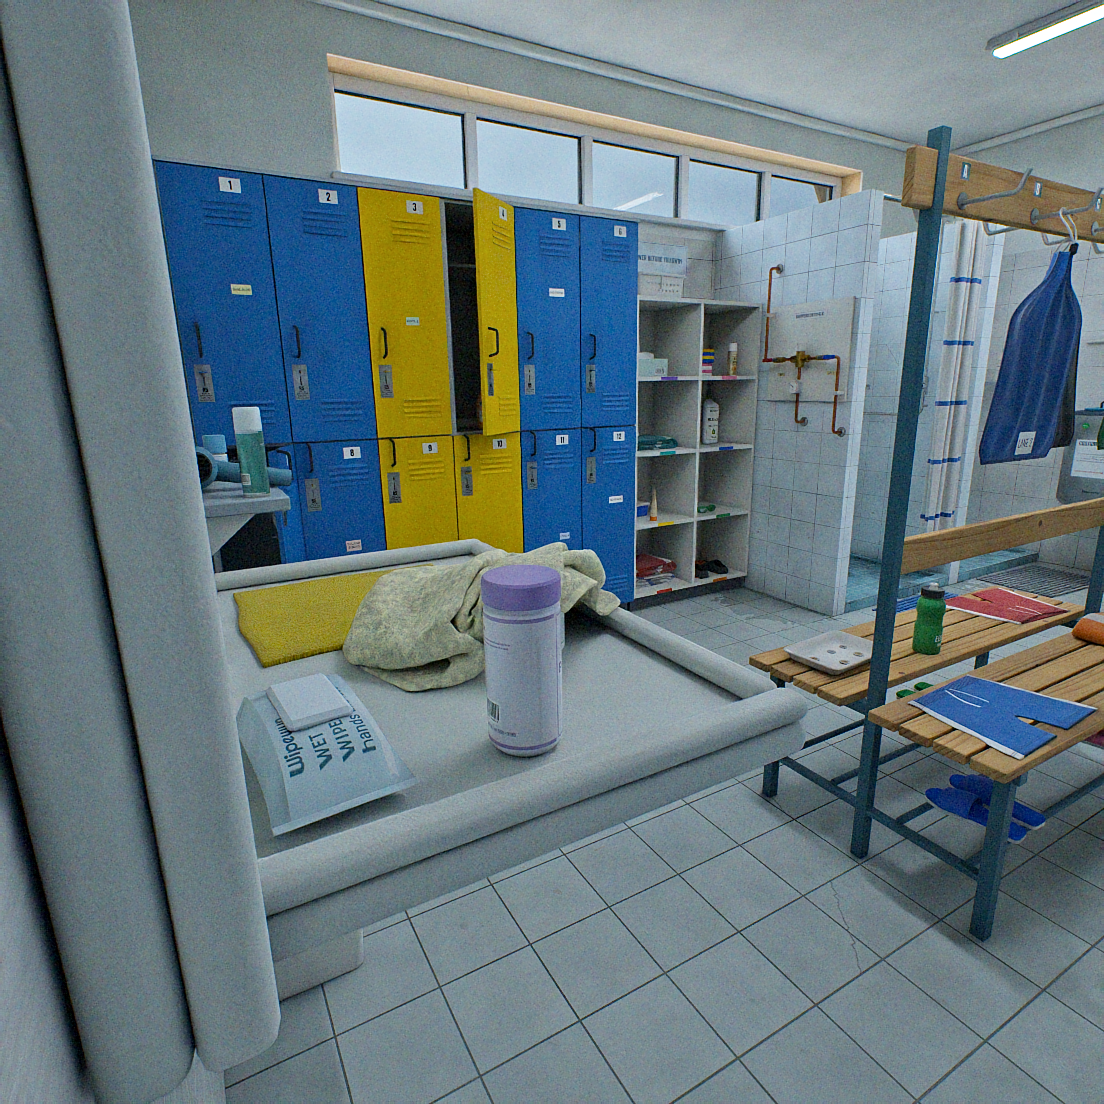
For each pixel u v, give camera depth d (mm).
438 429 2582
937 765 2008
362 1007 1253
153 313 255
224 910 316
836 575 3241
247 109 2449
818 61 3092
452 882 427
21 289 235
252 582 1011
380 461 2496
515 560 692
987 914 1357
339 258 2282
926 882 1541
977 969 1311
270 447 2713
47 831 274
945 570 3766
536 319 2692
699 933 1409
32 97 226
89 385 250
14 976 246
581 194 3363
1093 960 1327
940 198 1263
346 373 2370
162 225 2124
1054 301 1407
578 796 467
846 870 1583
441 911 1479
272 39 2443
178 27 2302
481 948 1380
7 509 244
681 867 1602
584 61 3009
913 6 2651
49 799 271
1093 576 1998
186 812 298
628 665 707
